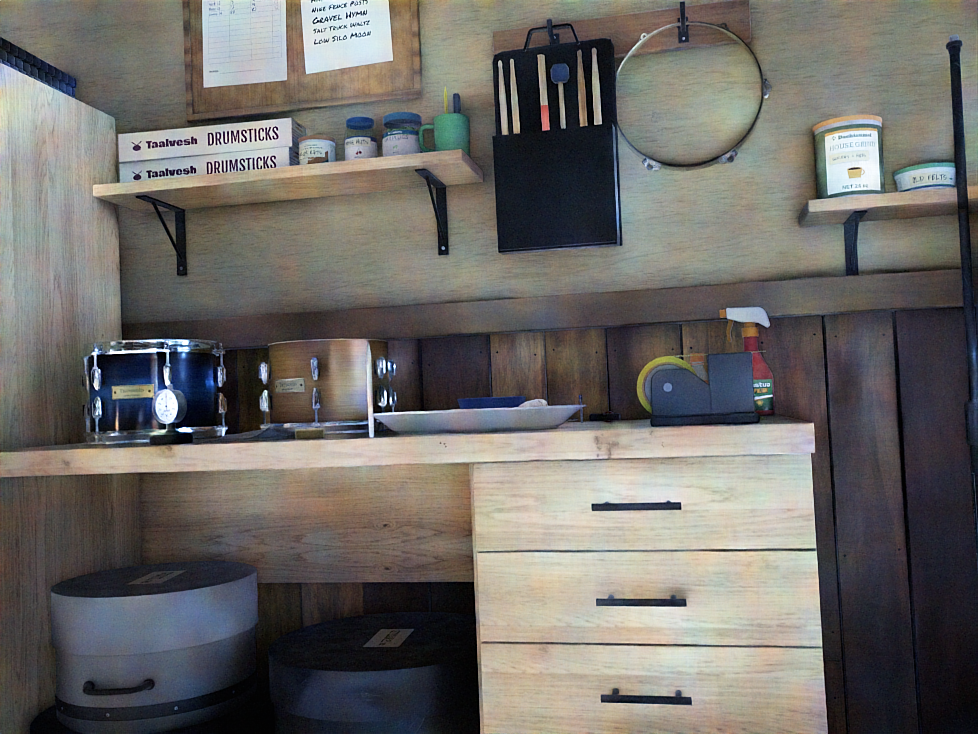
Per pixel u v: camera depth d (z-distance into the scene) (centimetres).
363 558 216.1
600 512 150.3
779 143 203.2
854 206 184.2
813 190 201.5
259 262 228.1
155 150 219.9
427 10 220.9
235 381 228.5
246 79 228.4
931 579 194.3
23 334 195.9
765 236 203.3
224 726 176.4
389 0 221.3
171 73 234.5
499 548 153.6
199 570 199.0
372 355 193.2
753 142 204.4
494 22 217.4
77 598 175.2
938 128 196.6
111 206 227.9
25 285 197.2
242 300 228.8
